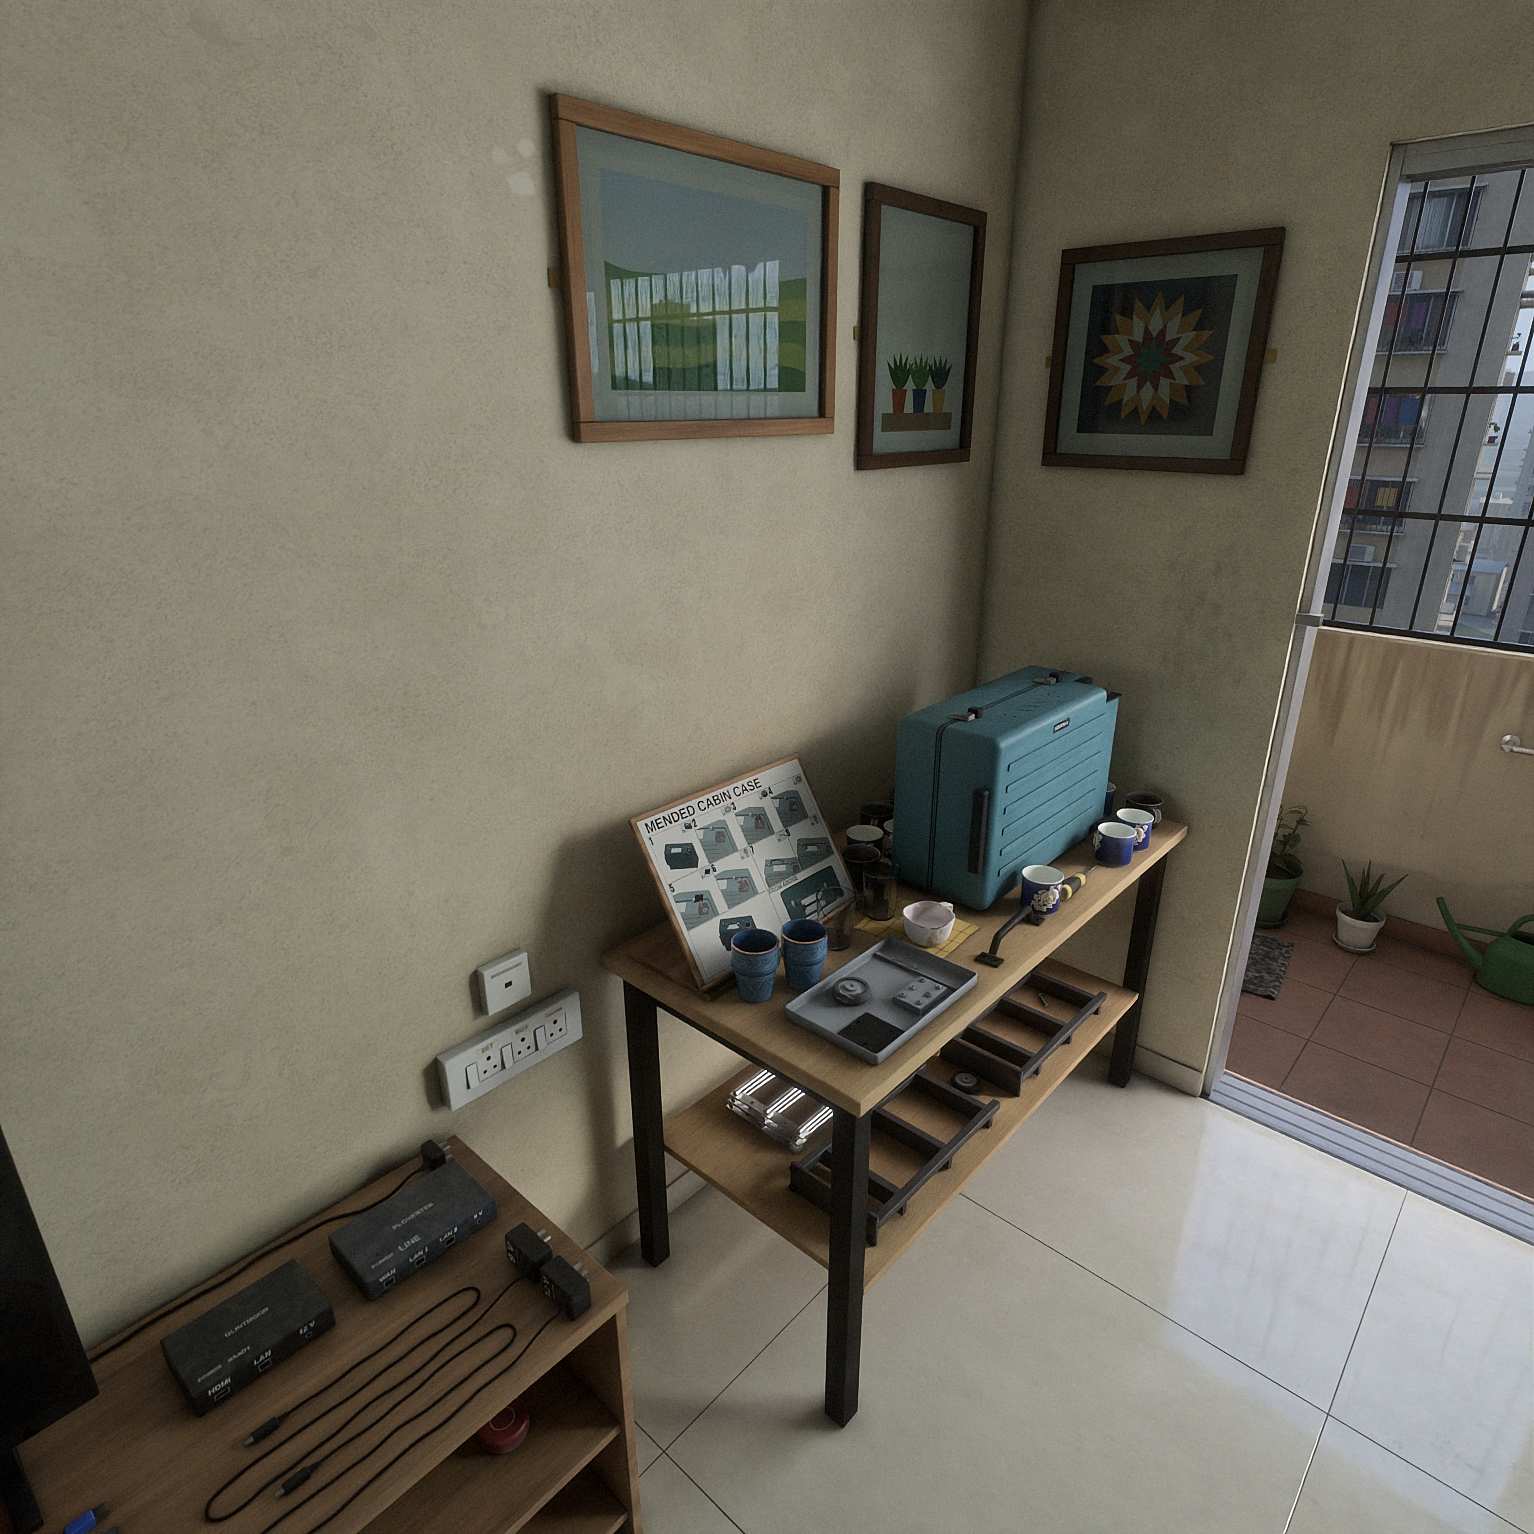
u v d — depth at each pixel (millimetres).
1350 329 1825
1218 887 2298
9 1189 998
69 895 1106
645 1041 1793
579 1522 1472
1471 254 2669
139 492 1061
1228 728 2180
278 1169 1390
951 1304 1915
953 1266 1999
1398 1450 1649
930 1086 2034
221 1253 1356
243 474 1134
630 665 1658
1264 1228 2091
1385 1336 1850
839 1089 1401
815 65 1640
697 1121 1976
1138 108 1963
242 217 1070
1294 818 3334
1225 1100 2468
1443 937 3117
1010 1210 2137
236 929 1259
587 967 1759
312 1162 1429
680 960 1702
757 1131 1949
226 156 1045
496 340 1330
